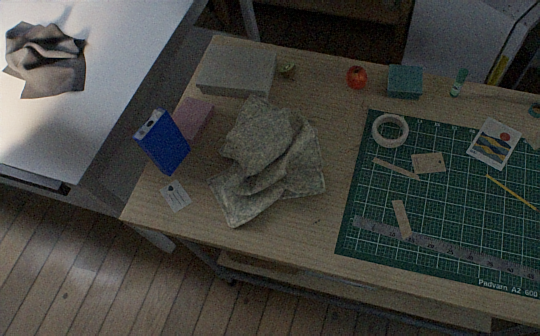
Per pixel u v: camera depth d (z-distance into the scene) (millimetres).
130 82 1289
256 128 1026
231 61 1124
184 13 1422
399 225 955
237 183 987
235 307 1744
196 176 1025
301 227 962
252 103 1085
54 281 1801
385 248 934
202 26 2480
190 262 1833
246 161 971
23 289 1786
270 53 1135
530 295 883
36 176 1147
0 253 1860
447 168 1023
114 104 1251
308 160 1035
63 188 1154
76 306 1752
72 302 1759
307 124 1044
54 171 1150
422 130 1073
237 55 1134
